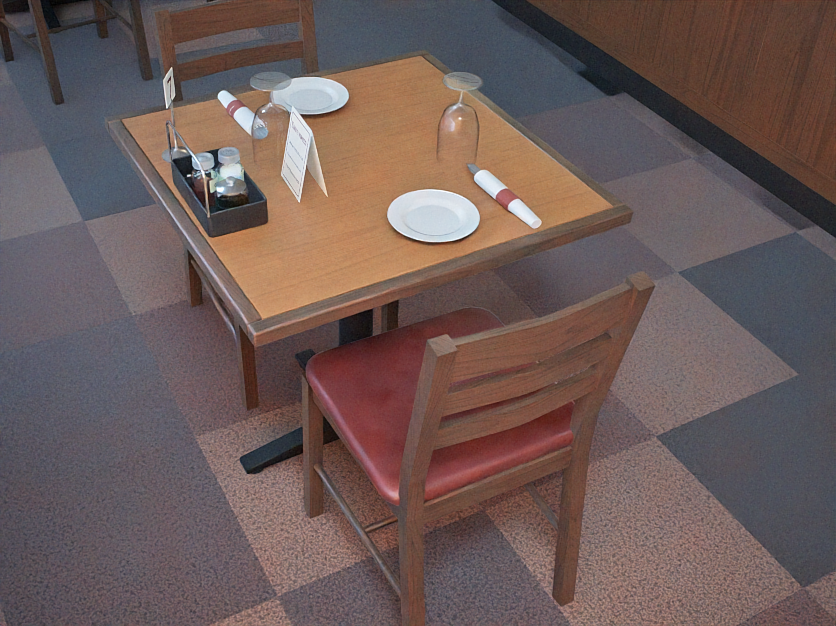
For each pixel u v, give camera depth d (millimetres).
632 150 3506
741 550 2173
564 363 1559
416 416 1493
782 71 3150
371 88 2148
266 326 1523
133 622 1956
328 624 1977
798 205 3244
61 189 3124
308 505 2159
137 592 2009
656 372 2609
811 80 3060
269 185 1829
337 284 1612
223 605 1998
